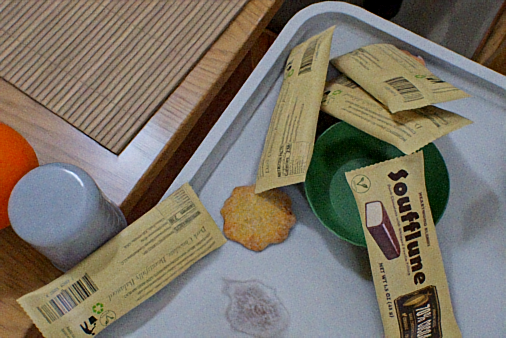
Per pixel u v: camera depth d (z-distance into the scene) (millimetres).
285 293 505
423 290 468
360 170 453
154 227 489
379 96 476
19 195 451
